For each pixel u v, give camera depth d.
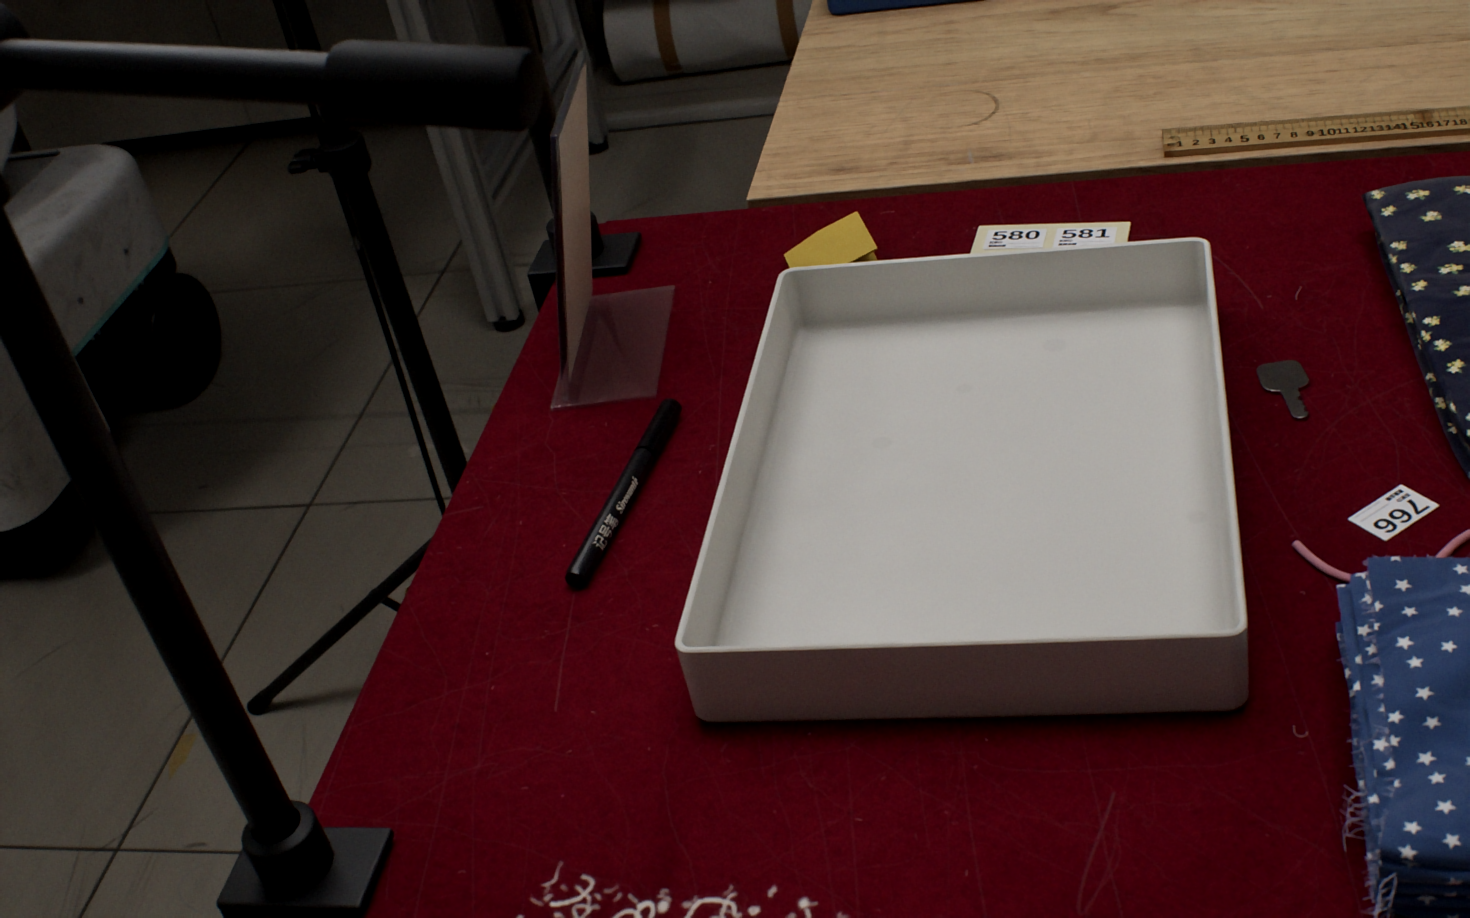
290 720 1.976
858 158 1.168
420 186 3.088
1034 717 0.719
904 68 1.274
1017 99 1.198
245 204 3.172
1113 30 1.264
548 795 0.733
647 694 0.773
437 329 2.652
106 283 2.372
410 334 1.624
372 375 2.576
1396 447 0.816
